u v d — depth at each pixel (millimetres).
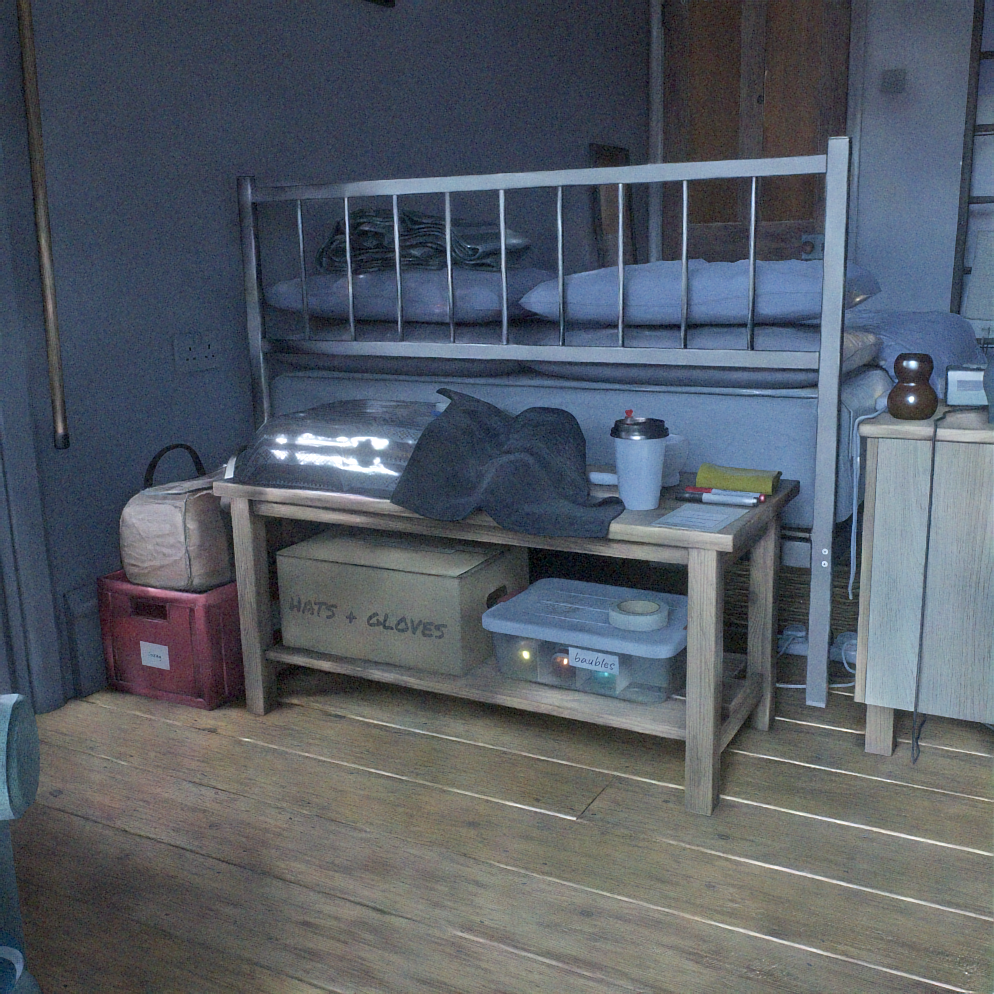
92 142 2194
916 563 1804
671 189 4804
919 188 4337
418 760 1946
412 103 3175
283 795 1835
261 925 1484
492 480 1784
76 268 2185
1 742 751
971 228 4280
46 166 2104
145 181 2322
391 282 2450
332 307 2532
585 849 1649
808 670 2116
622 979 1357
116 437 2311
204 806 1806
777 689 2210
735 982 1347
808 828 1691
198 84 2433
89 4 2160
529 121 3814
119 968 1403
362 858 1640
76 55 2143
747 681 1921
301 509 2013
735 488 1850
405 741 2022
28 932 1482
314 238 2833
